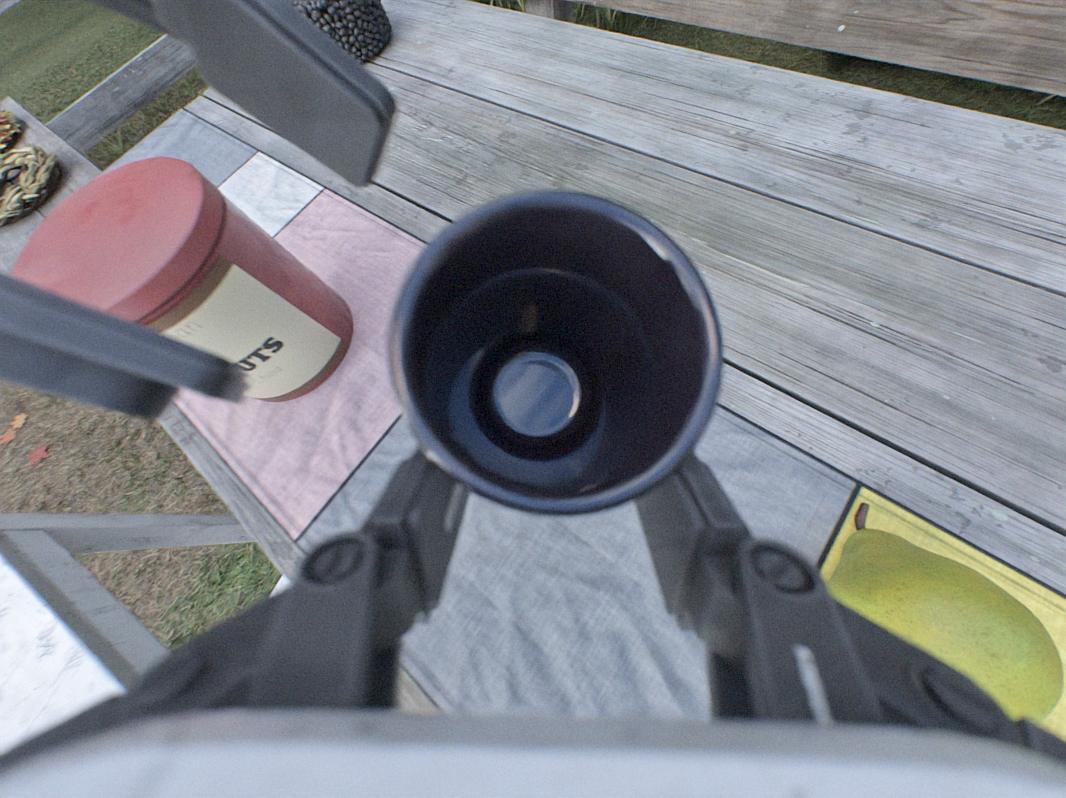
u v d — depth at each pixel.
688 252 0.283
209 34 0.070
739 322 0.256
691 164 0.313
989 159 0.269
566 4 0.943
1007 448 0.204
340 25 0.414
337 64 0.071
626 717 0.189
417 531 0.064
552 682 0.199
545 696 0.197
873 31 0.612
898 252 0.255
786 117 0.315
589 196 0.076
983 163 0.269
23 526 0.412
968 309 0.234
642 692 0.191
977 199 0.260
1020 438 0.205
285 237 0.364
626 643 0.200
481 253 0.082
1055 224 0.244
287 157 0.413
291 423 0.285
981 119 0.282
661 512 0.081
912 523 0.198
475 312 0.101
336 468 0.265
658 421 0.083
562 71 0.387
